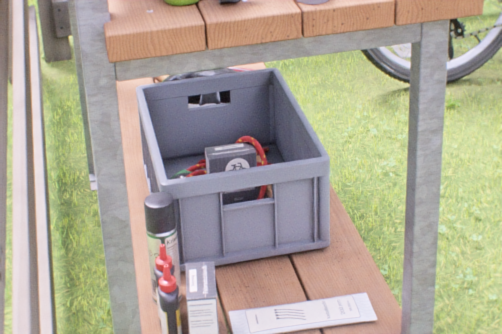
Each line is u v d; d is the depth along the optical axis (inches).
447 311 80.38
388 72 115.30
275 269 67.80
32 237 56.28
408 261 57.81
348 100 115.16
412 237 56.56
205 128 80.36
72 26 94.85
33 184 64.70
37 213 78.85
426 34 51.21
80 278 86.52
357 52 127.30
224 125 80.63
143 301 65.28
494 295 80.38
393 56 115.21
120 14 47.99
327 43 50.17
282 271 67.56
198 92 78.91
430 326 59.38
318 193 67.69
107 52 46.53
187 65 48.97
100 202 51.04
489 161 101.38
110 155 50.06
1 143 42.15
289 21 47.50
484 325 78.65
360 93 116.66
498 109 110.04
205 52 48.90
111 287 53.29
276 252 68.50
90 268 87.78
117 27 46.50
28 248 51.78
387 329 61.72
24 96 68.13
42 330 65.90
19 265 50.28
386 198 95.95
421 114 53.13
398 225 91.73
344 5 47.85
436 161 54.59
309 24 47.80
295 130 73.98
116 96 48.83
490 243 88.56
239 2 48.75
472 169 100.11
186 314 63.88
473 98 114.24
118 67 48.21
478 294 82.17
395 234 90.45
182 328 62.66
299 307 63.10
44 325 66.36
